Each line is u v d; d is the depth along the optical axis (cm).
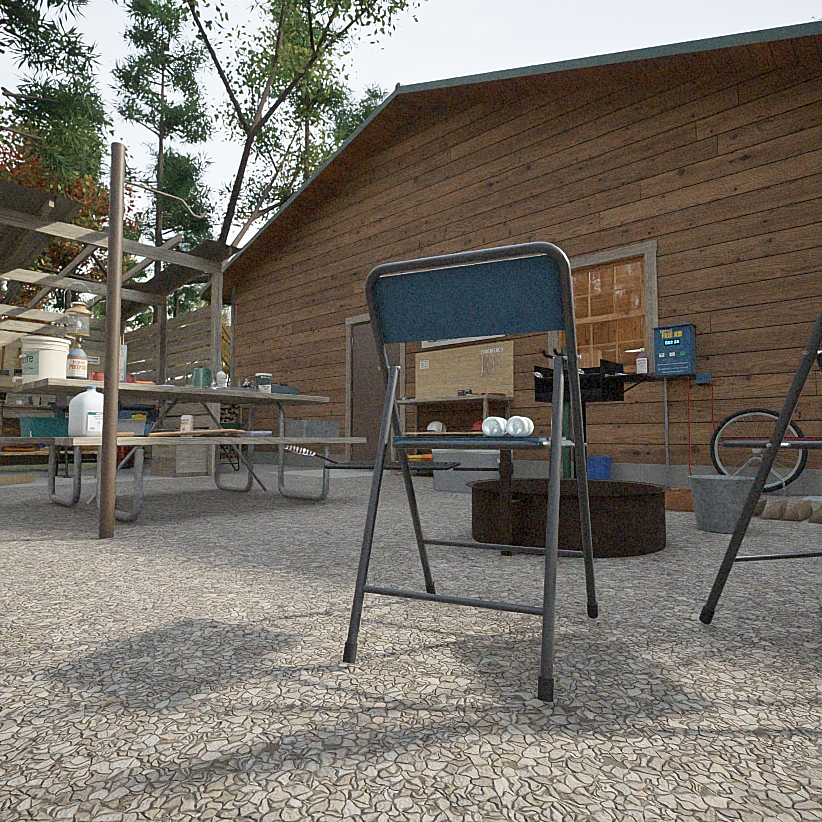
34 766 73.2
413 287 116.9
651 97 509.4
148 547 219.4
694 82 484.6
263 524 277.8
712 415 457.9
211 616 134.7
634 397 508.6
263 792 67.9
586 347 551.1
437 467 194.4
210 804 65.6
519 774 71.5
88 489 465.8
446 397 592.2
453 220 662.5
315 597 150.7
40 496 410.1
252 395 364.7
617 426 518.1
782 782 69.8
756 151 450.2
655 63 478.3
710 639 119.4
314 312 839.2
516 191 604.1
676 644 116.5
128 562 193.0
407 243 712.7
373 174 762.1
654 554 206.4
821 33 391.0
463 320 115.6
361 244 773.0
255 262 948.7
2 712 87.6
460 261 109.4
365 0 1367.1
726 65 456.2
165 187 2234.8
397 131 733.6
